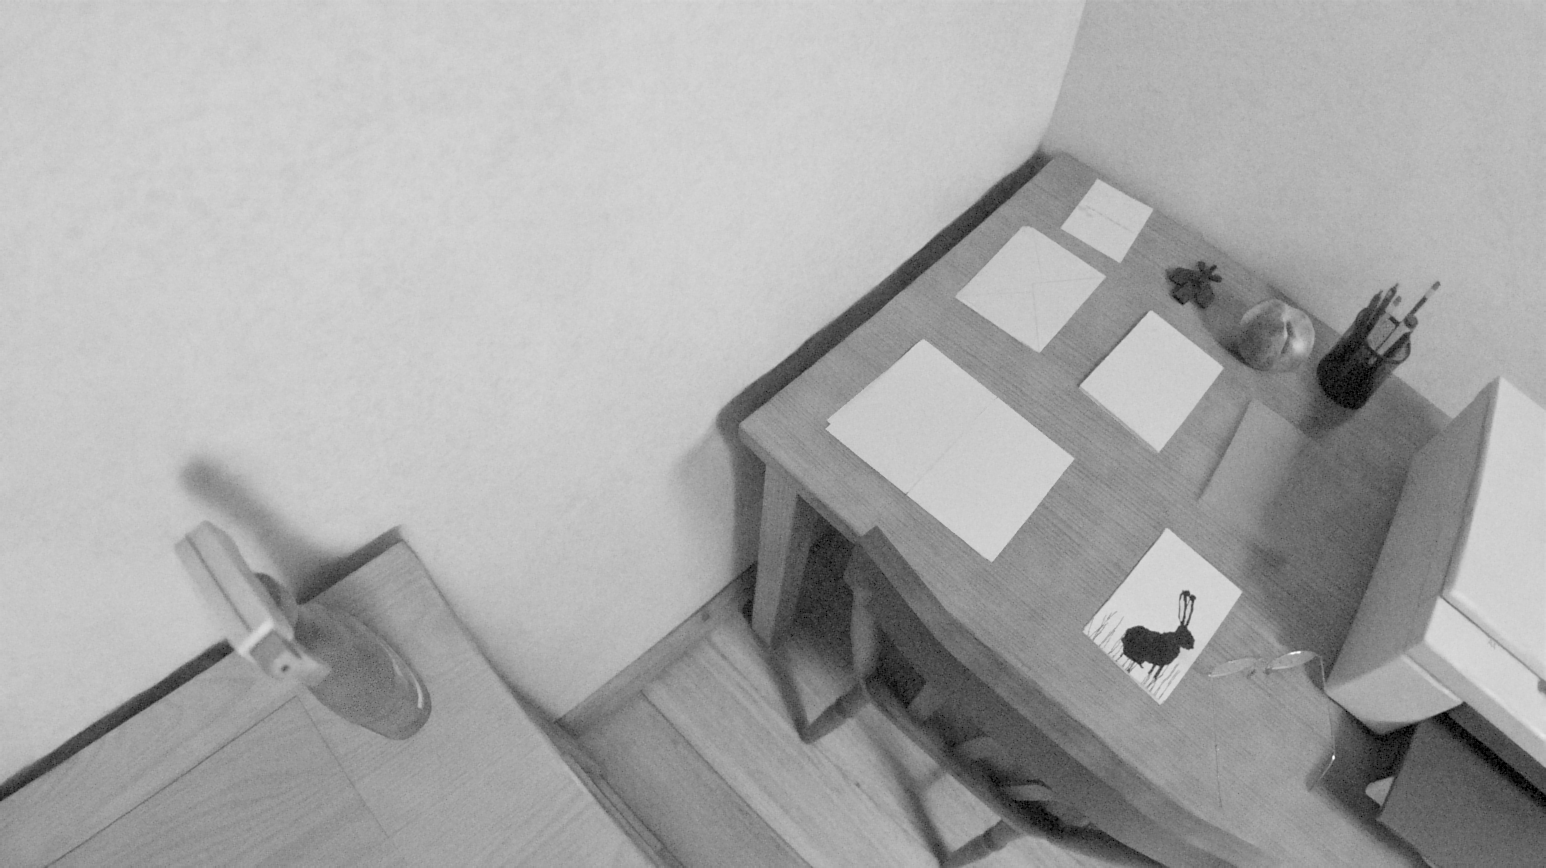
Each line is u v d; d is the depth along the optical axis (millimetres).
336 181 371
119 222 293
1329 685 528
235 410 394
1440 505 545
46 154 253
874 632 669
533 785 412
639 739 1176
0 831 323
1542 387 626
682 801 1101
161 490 378
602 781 1122
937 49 733
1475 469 515
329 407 446
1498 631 402
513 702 451
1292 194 836
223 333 364
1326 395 770
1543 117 536
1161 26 880
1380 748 488
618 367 651
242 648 265
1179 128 930
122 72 263
